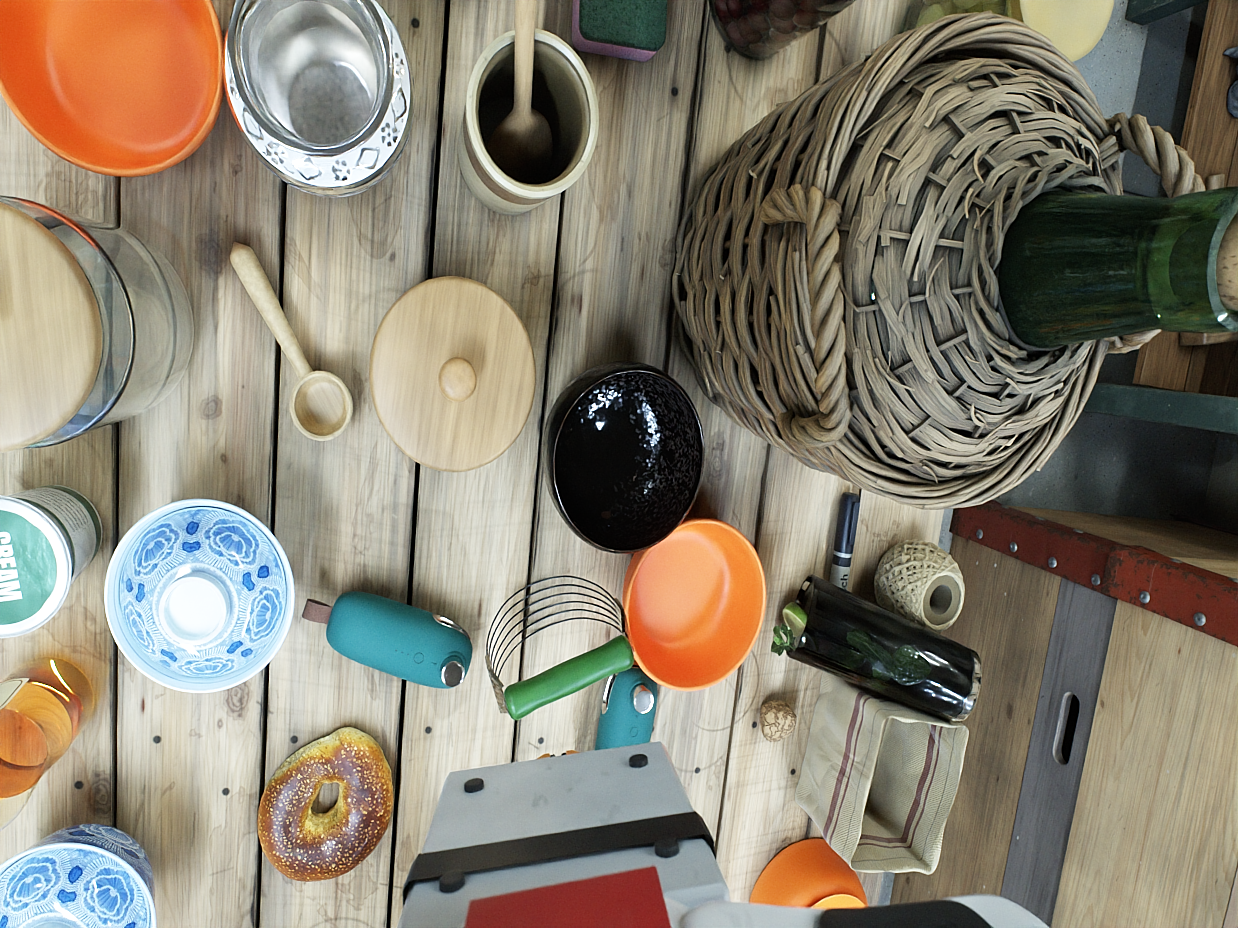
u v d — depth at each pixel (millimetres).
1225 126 1549
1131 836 1308
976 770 1661
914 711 626
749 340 439
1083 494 1870
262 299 492
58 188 466
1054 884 1454
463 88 521
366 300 526
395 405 448
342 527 548
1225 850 1163
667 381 517
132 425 499
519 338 462
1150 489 1930
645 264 578
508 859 172
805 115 414
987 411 383
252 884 573
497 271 548
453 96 520
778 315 395
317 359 524
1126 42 1683
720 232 462
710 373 527
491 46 412
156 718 534
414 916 157
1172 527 1787
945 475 415
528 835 187
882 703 629
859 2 591
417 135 518
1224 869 1162
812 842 711
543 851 174
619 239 569
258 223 500
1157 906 1258
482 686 599
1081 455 1847
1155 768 1275
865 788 611
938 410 378
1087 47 506
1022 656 1559
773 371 429
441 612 579
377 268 525
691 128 579
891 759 707
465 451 464
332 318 522
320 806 578
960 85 367
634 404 575
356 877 596
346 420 513
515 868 172
